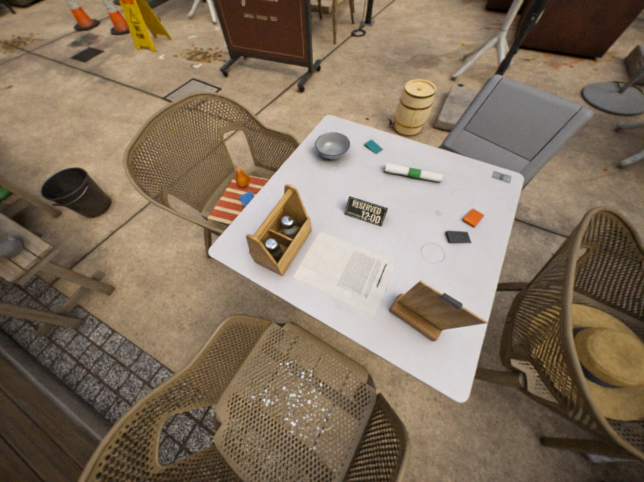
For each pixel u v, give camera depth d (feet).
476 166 2.645
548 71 7.634
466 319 1.330
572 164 5.750
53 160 6.767
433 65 8.136
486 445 3.377
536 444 3.356
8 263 3.430
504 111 2.827
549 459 3.275
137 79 8.670
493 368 3.819
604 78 7.312
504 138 2.866
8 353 3.979
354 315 1.945
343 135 2.777
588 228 2.316
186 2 12.042
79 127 7.453
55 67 9.425
